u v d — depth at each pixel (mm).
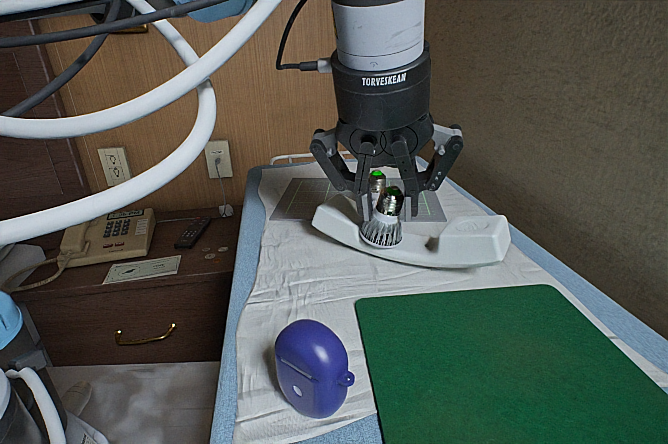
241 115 1180
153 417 428
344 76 278
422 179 365
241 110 1174
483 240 354
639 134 378
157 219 1205
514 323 327
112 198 119
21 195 1127
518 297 359
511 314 338
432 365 288
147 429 414
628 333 319
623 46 386
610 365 283
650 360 292
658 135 360
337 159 372
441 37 786
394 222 409
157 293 927
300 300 372
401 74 267
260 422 253
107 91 1096
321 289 387
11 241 111
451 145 326
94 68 1068
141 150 1176
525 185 562
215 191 1265
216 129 1185
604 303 355
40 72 1012
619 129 400
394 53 262
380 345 309
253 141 1218
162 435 407
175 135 1174
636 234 392
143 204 1246
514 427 241
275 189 654
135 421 424
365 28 251
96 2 217
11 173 1099
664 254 365
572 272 402
